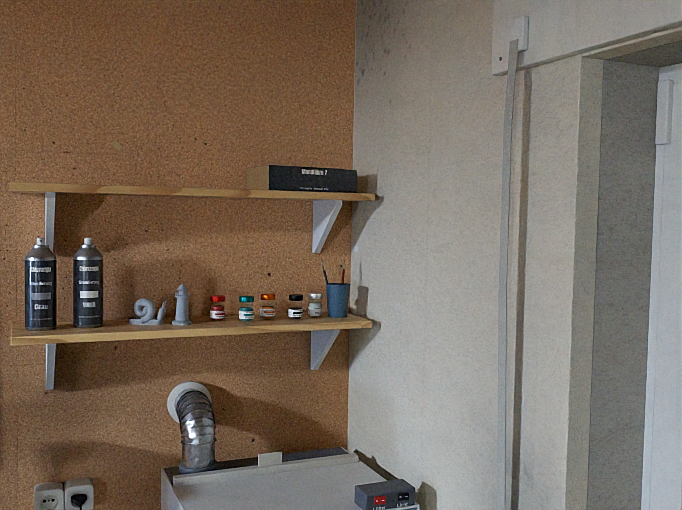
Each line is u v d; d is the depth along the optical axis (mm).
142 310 1727
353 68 2012
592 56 1192
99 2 1739
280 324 1759
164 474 1747
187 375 1876
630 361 1281
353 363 2030
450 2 1561
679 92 1202
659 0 1022
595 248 1234
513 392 1367
